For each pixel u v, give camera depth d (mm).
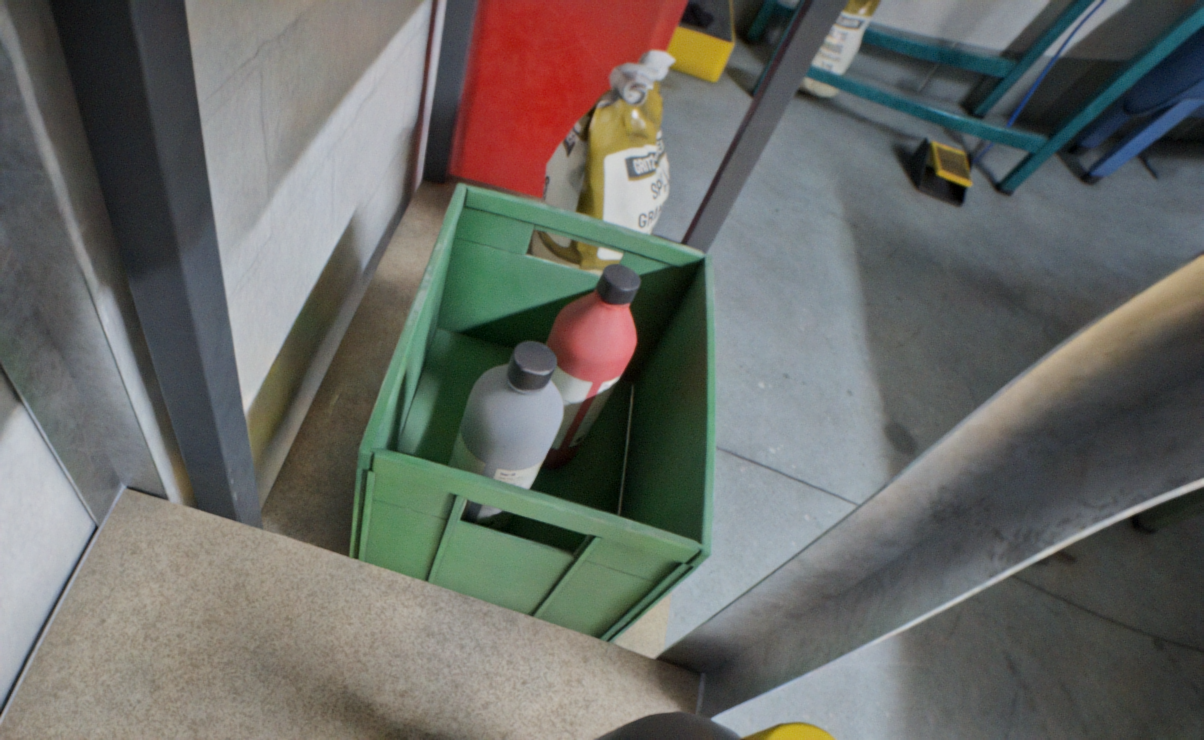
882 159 1442
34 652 358
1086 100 1257
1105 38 1457
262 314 543
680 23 1420
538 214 585
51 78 215
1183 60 1301
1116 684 863
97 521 383
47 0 193
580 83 772
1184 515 931
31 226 219
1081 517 139
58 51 211
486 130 888
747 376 1062
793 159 1385
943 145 1378
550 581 549
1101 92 1231
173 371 352
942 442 168
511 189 969
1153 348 120
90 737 341
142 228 263
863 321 1149
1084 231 1380
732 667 333
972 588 176
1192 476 116
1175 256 1343
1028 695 852
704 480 463
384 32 557
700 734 181
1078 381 132
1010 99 1582
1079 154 1527
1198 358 119
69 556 375
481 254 652
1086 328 122
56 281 245
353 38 490
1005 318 1208
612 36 697
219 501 476
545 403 472
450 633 368
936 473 179
